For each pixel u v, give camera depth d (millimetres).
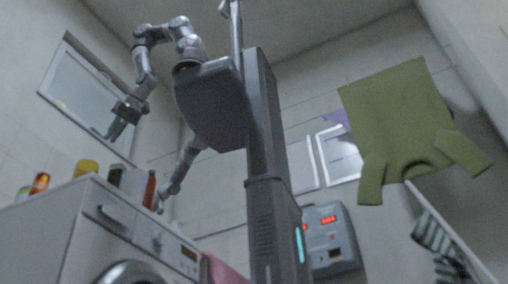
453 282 1352
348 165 2214
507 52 1521
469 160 1641
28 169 1822
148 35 1672
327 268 1834
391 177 1768
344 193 2122
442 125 1805
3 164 1729
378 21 2854
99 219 1188
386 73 2145
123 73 2767
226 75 1366
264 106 1333
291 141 2504
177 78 1418
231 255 2190
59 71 2338
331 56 2847
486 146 1936
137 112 1439
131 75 2839
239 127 1529
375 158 1848
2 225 1285
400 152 1818
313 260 1865
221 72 1365
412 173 1746
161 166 2692
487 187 1816
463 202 1822
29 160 1846
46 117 2041
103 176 2205
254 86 1406
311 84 2759
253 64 1490
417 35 2598
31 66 2097
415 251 1784
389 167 1797
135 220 1319
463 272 1317
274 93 1524
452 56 2197
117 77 2710
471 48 1608
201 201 2543
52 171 1928
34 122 1965
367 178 1800
